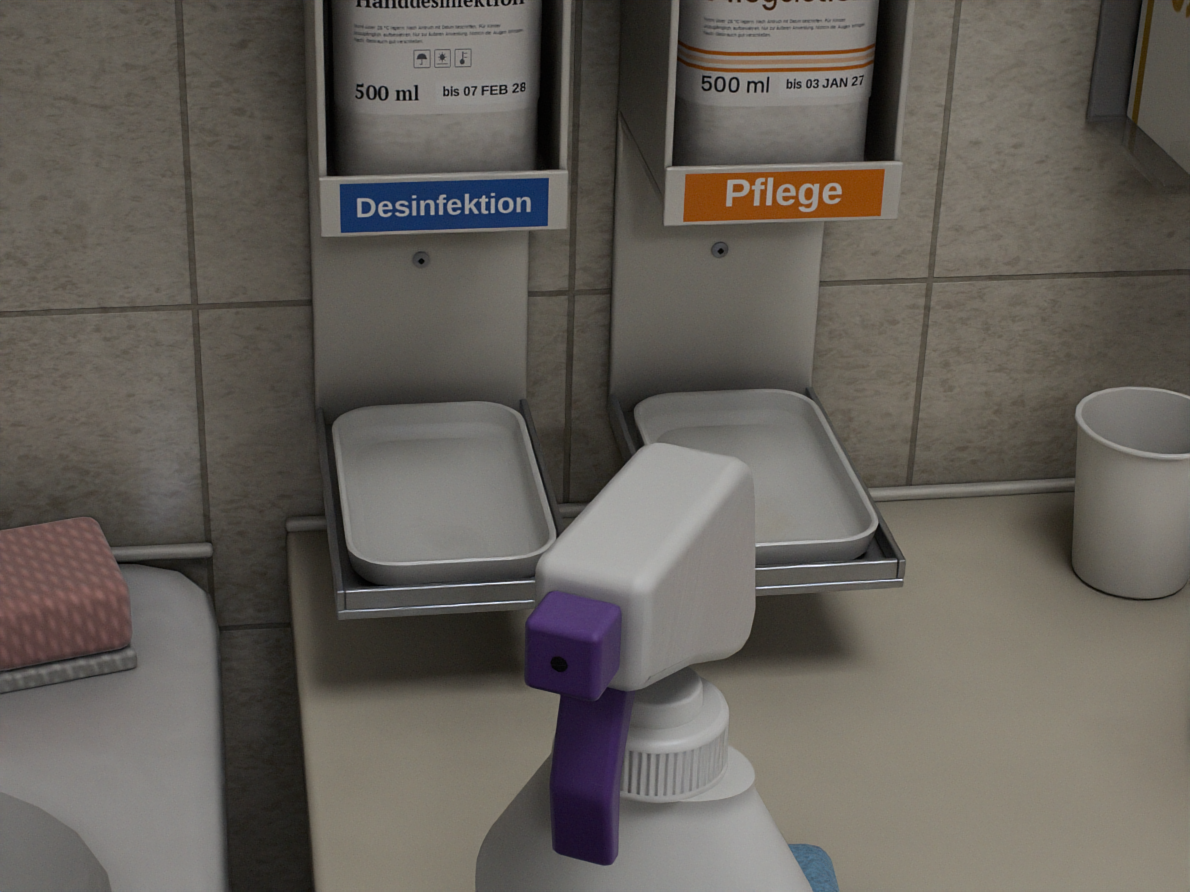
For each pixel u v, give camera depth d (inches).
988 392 38.65
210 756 32.65
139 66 33.73
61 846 31.55
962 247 37.27
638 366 37.16
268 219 35.18
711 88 31.51
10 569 34.12
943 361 38.23
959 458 39.18
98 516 37.14
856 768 32.19
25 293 35.13
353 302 35.85
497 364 36.75
